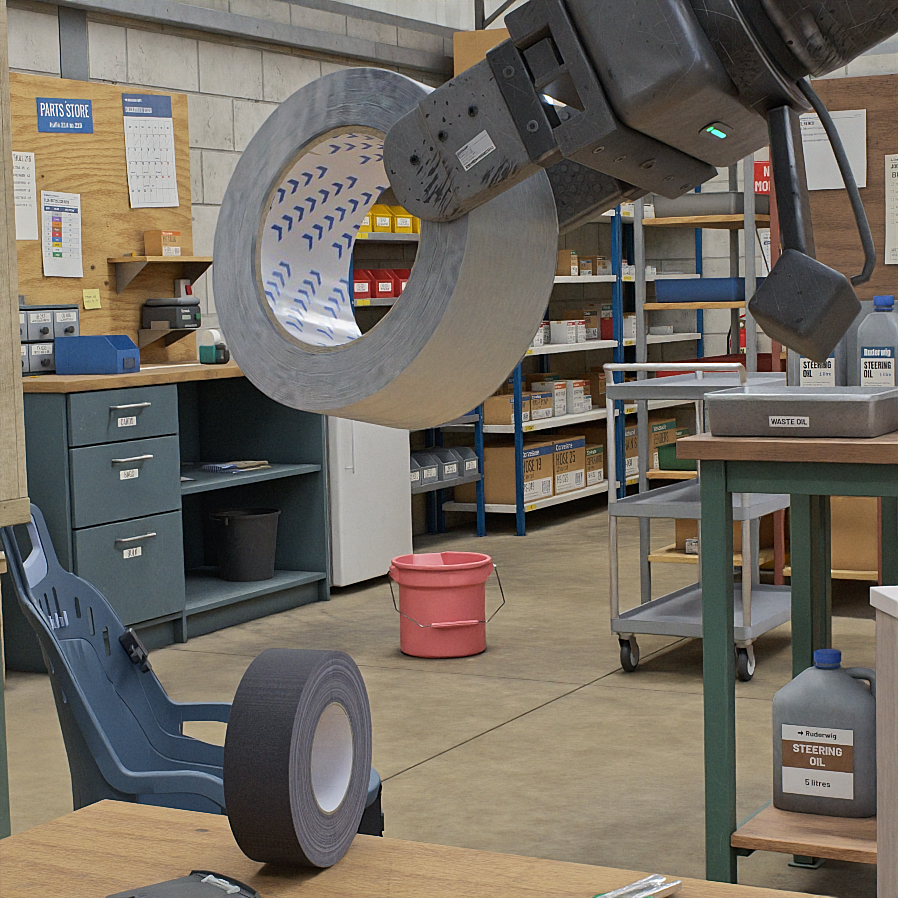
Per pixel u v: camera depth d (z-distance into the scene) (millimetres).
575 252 9576
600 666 5788
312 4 8178
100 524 6447
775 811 3438
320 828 1189
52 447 5820
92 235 6799
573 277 9335
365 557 7371
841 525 6530
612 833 4017
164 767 3246
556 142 593
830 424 3178
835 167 3671
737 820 4088
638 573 7634
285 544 7221
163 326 6981
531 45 601
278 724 1152
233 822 1164
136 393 6083
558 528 9126
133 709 3222
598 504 10083
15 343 2541
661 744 4784
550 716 5131
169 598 6256
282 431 7182
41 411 5829
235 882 1031
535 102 596
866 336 3536
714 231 10842
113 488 5989
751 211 6442
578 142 585
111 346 6168
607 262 10551
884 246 3642
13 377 2540
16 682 5775
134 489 6083
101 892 1165
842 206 3675
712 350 10911
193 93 7375
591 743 4815
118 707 3194
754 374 6146
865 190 3650
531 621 6601
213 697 5487
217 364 6821
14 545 2884
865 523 6491
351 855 1229
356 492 7303
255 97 7742
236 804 1157
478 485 8897
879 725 2546
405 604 6019
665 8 573
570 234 10449
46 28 6605
